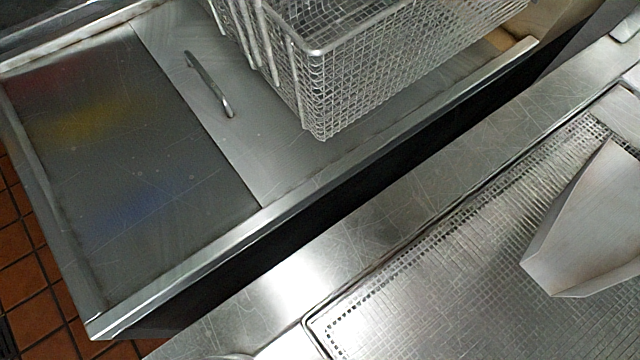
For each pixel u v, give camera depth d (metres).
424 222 0.387
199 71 0.434
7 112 0.432
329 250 0.375
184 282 0.358
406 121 0.421
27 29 0.487
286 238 0.467
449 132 0.571
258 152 0.423
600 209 0.456
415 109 0.429
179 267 0.353
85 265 0.362
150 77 0.472
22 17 0.512
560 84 0.461
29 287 1.237
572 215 0.453
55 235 0.367
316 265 0.368
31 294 1.227
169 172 0.413
